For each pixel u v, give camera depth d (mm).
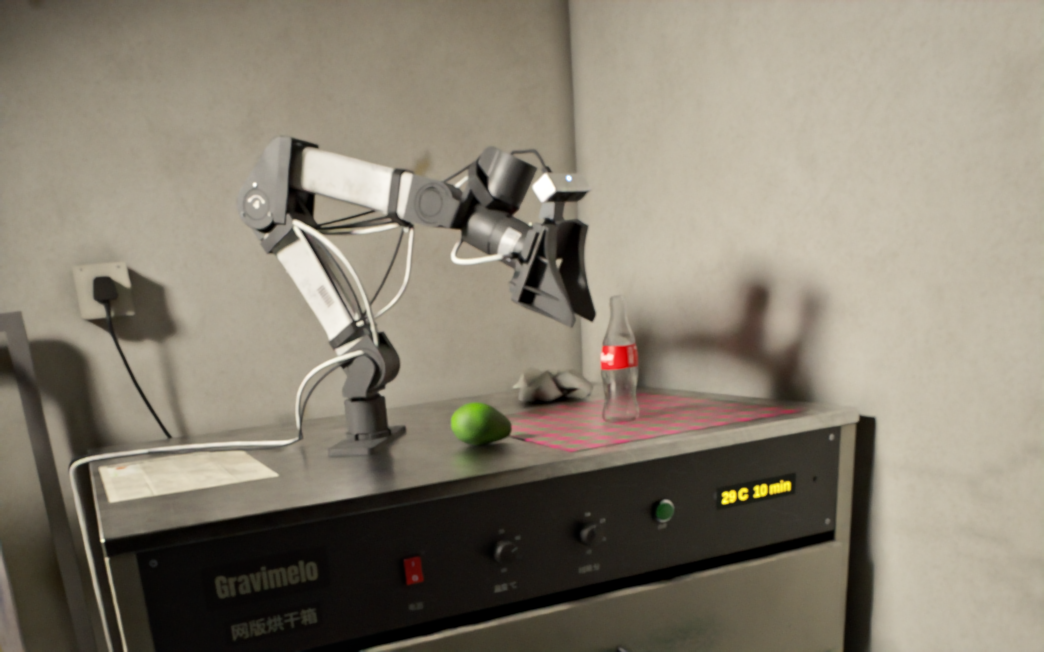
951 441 1111
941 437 1123
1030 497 1024
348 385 1257
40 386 1519
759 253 1356
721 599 1179
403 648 1023
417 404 1727
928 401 1131
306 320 1653
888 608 1257
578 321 1859
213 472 1197
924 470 1157
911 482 1180
